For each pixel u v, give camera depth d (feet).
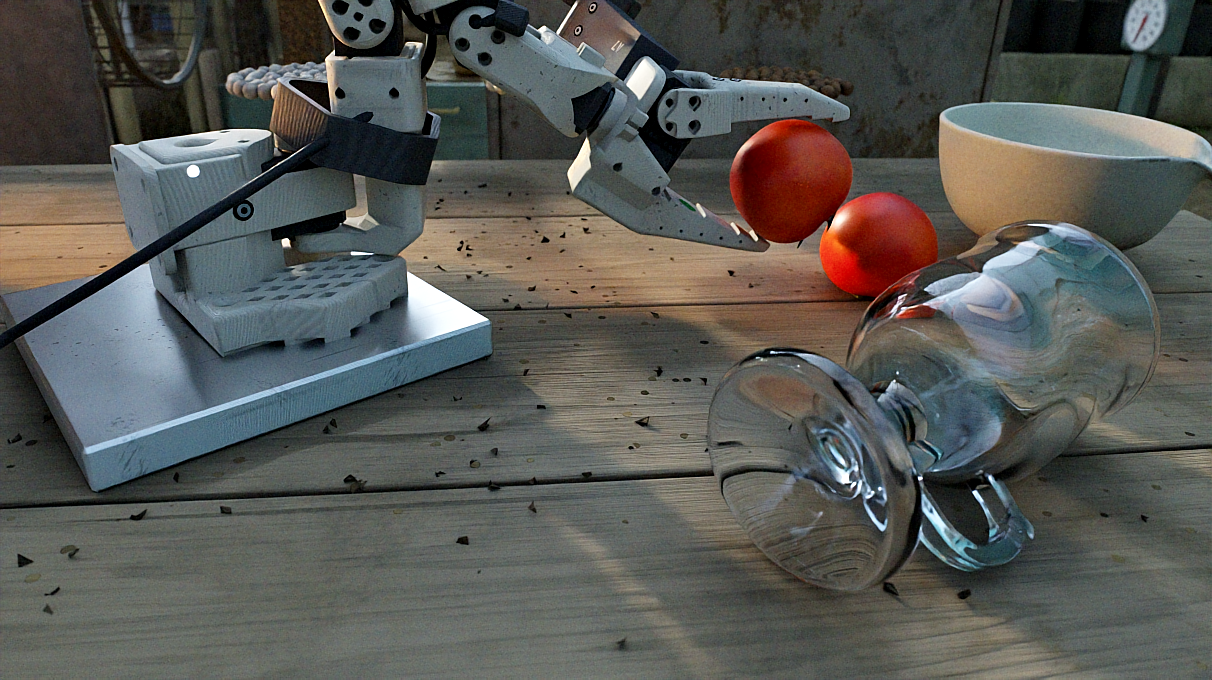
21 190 1.841
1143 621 0.763
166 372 1.016
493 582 0.792
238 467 0.943
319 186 1.145
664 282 1.456
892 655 0.723
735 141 2.721
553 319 1.311
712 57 2.597
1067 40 15.085
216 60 6.804
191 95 6.765
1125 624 0.760
